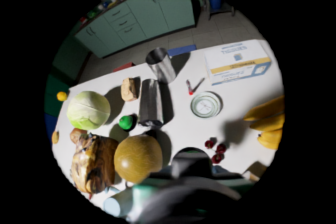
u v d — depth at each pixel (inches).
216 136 12.13
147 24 61.94
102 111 15.99
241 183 2.11
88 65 100.76
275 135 8.00
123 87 19.09
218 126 12.46
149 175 3.33
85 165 10.90
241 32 50.44
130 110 18.32
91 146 11.96
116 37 70.22
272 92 11.33
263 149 9.76
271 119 8.20
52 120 58.43
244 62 11.35
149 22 60.73
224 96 13.51
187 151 6.58
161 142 14.24
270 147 8.80
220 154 11.27
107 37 69.85
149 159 10.82
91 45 75.35
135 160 10.28
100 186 11.73
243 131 11.24
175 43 64.62
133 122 16.46
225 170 4.25
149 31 66.40
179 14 55.62
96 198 14.23
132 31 66.34
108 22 59.65
